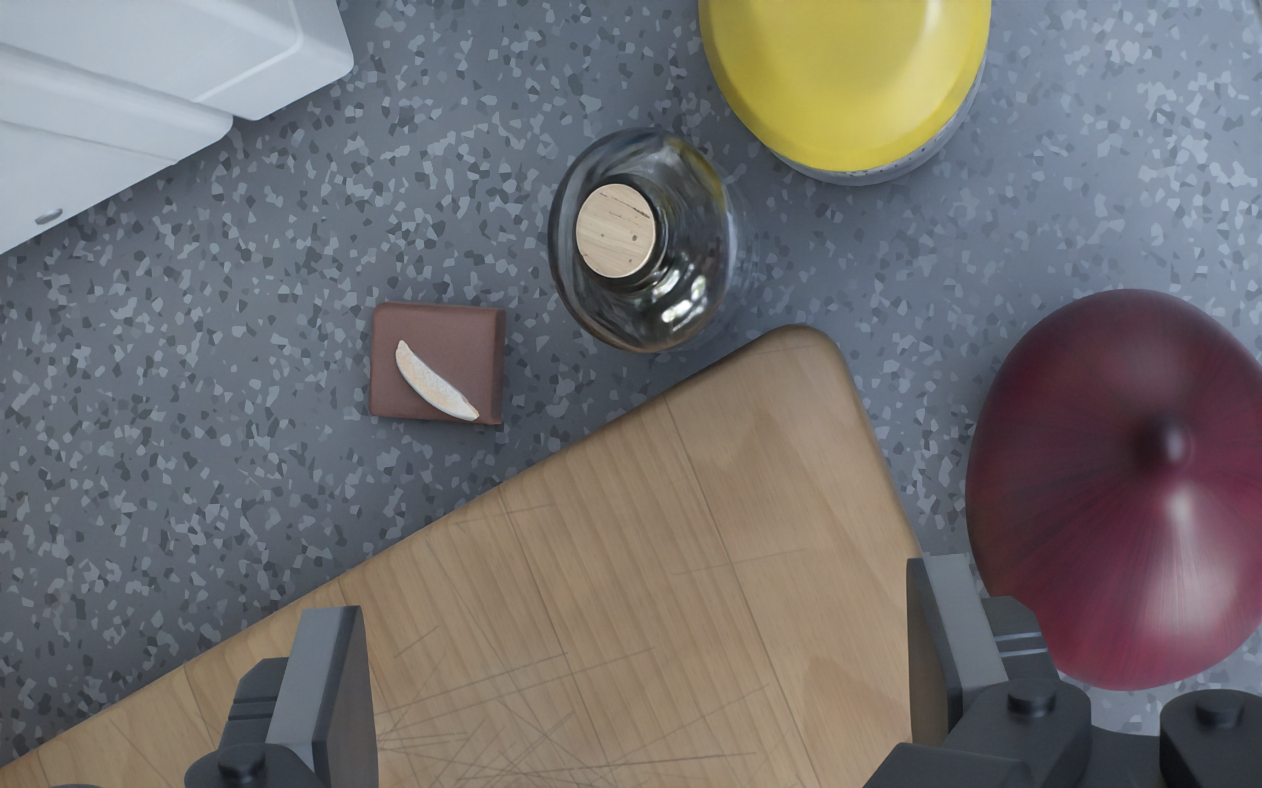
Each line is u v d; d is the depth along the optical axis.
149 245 0.567
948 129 0.509
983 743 0.229
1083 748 0.232
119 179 0.537
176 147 0.533
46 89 0.437
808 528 0.523
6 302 0.572
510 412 0.555
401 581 0.537
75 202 0.539
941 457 0.541
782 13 0.482
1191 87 0.531
